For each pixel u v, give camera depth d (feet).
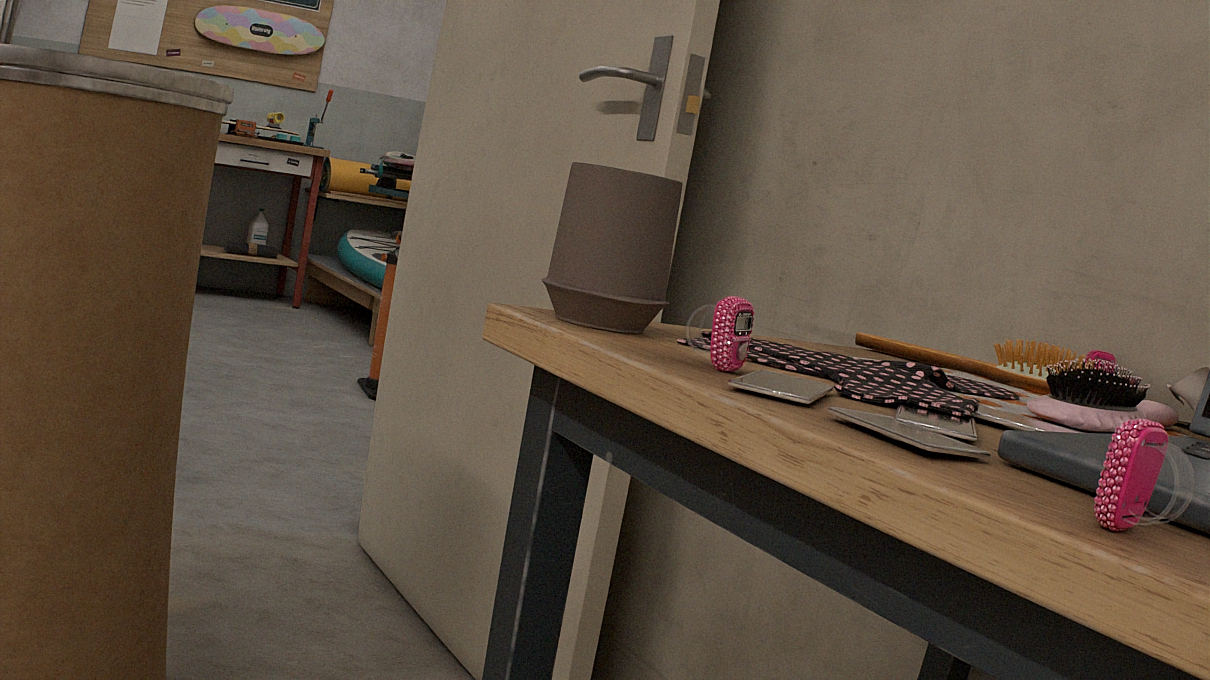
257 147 17.841
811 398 1.756
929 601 1.423
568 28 5.509
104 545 3.701
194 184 3.886
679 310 5.361
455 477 6.191
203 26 18.179
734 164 5.075
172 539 6.849
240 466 8.872
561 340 2.170
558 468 2.415
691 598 5.053
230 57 18.703
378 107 20.500
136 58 17.761
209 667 5.203
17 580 3.394
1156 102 3.112
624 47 4.998
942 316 3.893
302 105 19.695
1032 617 1.268
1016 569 1.186
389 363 7.301
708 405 1.737
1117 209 3.241
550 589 2.472
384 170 17.116
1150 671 1.103
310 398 12.022
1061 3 3.462
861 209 4.314
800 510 1.674
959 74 3.886
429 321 6.737
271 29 18.784
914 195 4.062
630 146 4.871
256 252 18.626
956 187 3.875
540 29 5.795
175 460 4.273
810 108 4.631
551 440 2.390
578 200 2.306
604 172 2.270
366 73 20.217
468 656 5.864
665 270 2.360
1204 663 0.948
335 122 20.114
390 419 7.193
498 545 5.647
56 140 3.204
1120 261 3.221
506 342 2.383
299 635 5.881
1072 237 3.399
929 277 3.965
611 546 4.886
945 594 1.400
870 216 4.266
